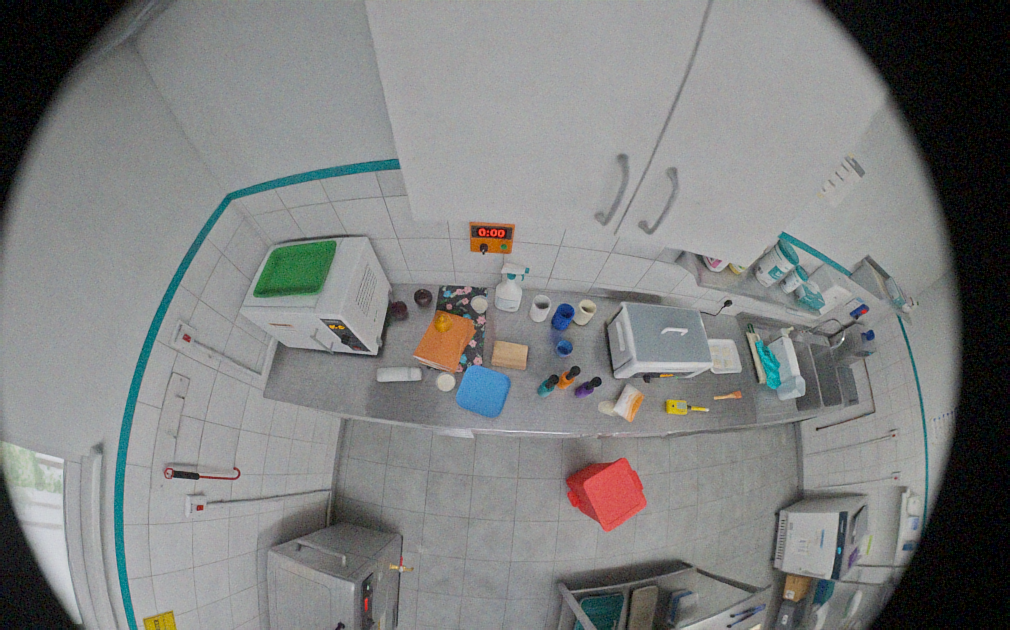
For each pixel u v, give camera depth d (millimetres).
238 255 830
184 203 526
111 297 331
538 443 1793
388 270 1161
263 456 1009
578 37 181
